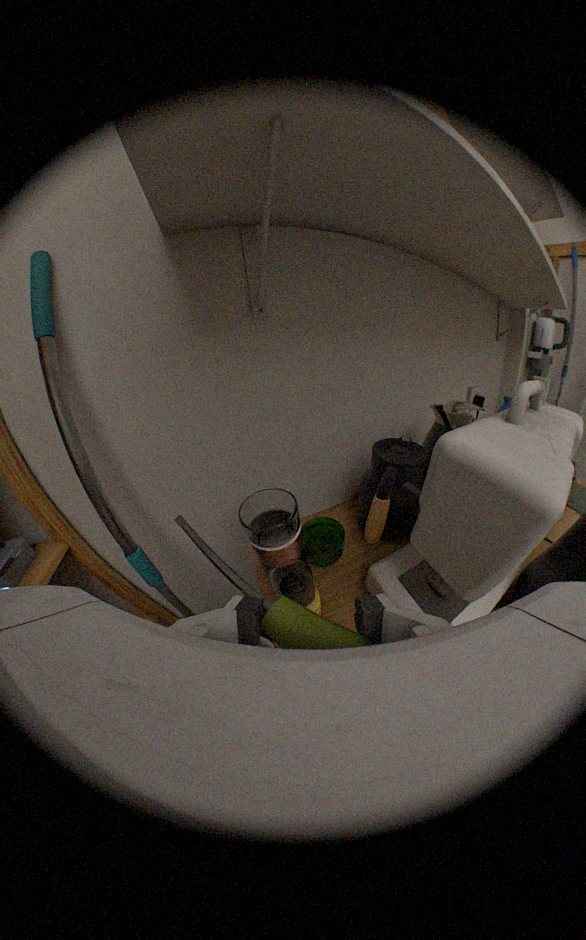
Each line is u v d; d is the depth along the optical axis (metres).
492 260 0.169
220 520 0.377
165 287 0.175
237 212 0.132
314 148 0.052
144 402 0.236
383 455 0.301
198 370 0.246
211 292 0.200
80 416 0.201
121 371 0.204
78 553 0.246
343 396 0.341
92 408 0.206
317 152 0.056
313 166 0.073
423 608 0.173
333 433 0.371
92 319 0.154
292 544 0.228
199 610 0.523
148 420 0.249
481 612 0.141
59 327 0.135
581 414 0.377
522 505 0.065
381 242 0.212
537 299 0.230
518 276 0.179
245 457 0.333
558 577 0.092
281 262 0.205
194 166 0.054
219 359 0.249
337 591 0.279
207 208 0.113
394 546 0.333
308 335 0.272
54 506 0.229
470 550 0.102
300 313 0.252
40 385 0.152
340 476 0.430
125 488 0.278
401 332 0.315
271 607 0.071
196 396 0.261
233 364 0.259
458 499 0.109
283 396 0.306
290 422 0.332
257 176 0.082
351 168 0.072
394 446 0.316
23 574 0.140
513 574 0.160
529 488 0.063
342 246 0.210
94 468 0.242
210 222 0.138
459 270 0.251
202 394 0.263
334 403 0.342
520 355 0.417
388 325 0.300
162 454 0.280
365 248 0.218
